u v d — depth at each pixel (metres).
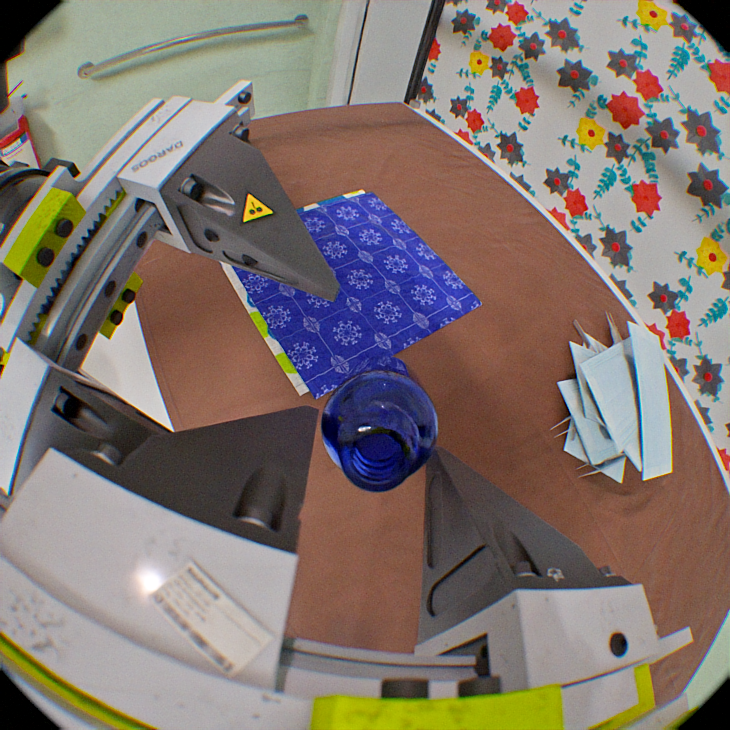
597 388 0.304
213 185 0.096
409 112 0.654
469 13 0.420
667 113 0.273
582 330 0.406
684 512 0.329
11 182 0.074
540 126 0.474
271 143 0.512
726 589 0.272
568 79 0.375
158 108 0.097
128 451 0.081
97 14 0.482
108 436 0.079
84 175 0.084
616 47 0.269
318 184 0.471
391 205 0.472
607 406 0.301
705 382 0.395
